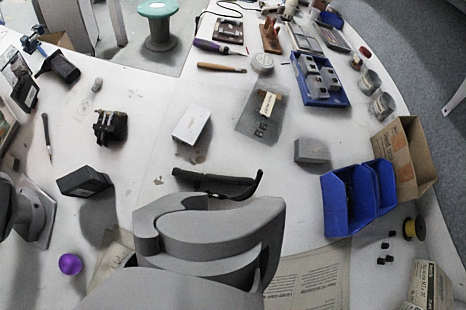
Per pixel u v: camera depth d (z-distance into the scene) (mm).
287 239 155
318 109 418
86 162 226
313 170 278
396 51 450
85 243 82
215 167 281
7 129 158
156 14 1414
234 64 523
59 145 226
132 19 2163
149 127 326
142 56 1637
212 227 50
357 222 125
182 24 2212
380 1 560
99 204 169
